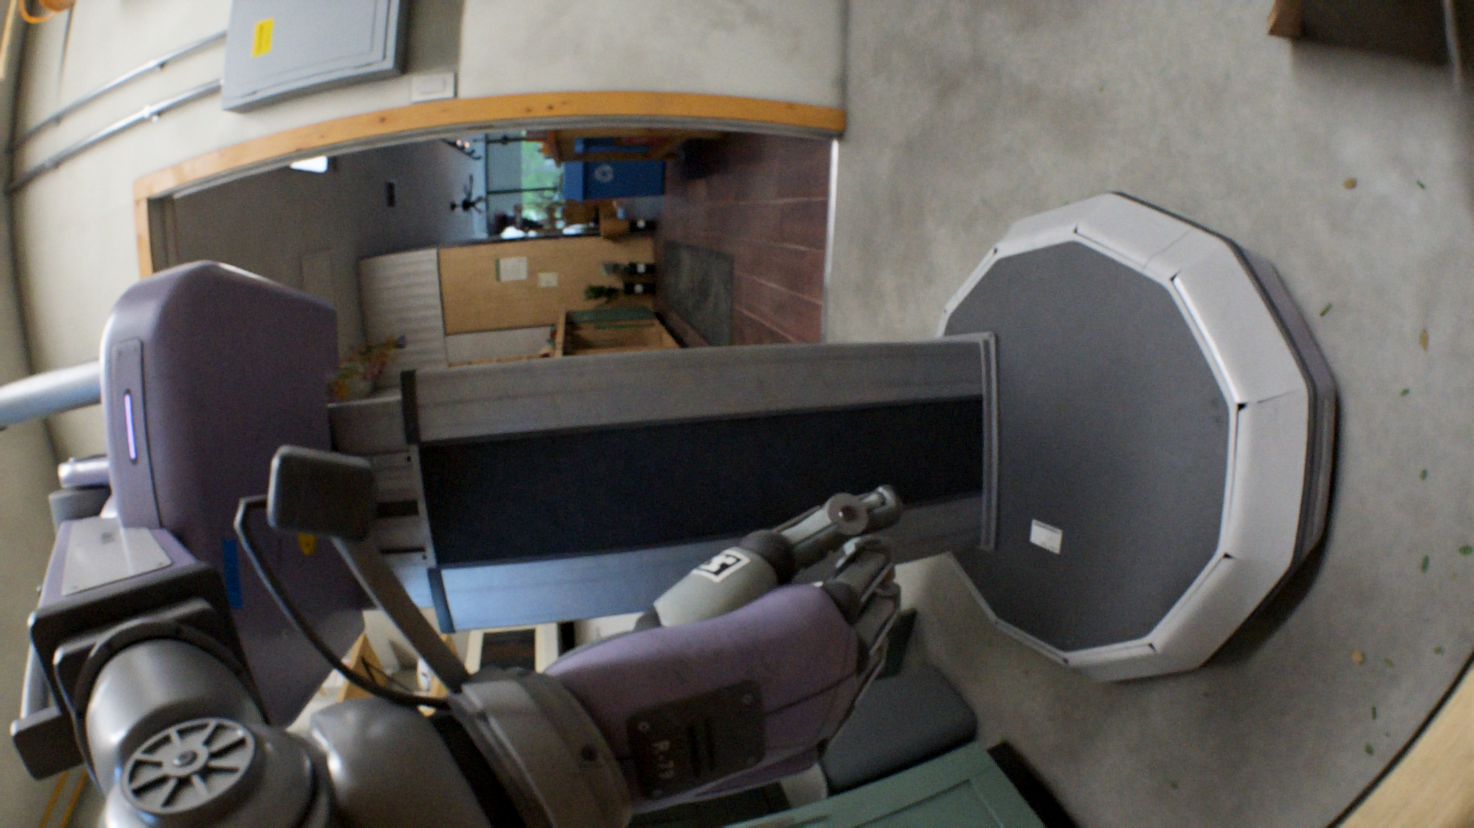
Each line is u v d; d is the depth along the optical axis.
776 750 0.148
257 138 0.867
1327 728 0.302
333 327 0.426
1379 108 0.198
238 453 0.260
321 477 0.093
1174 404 0.381
